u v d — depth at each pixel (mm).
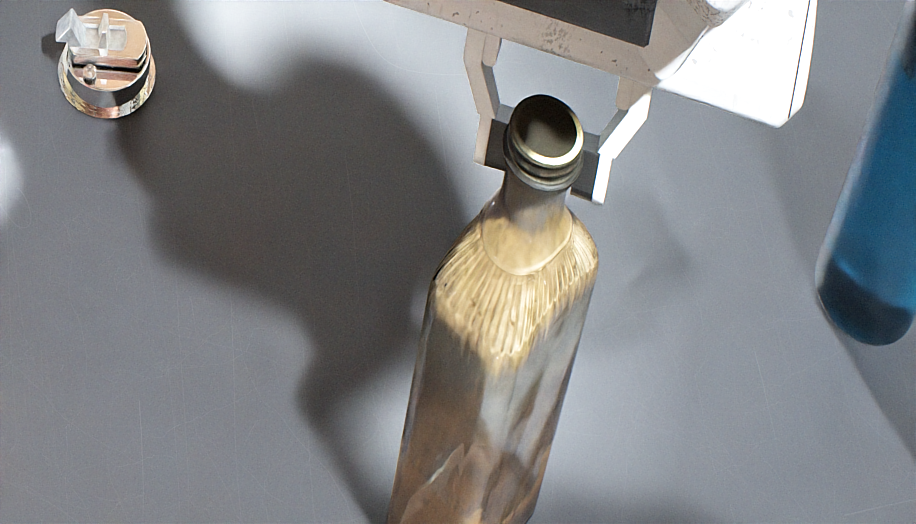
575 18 641
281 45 1063
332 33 1068
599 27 639
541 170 724
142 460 923
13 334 962
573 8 640
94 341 959
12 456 925
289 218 1000
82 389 944
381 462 922
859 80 1053
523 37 728
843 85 1051
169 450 926
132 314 968
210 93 1045
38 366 952
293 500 911
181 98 1043
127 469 920
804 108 1042
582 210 1002
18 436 930
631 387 943
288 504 910
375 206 1004
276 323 965
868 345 956
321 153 1023
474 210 1002
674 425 931
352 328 963
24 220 999
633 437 928
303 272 981
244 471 919
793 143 1028
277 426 933
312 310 969
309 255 987
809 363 951
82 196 1008
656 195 1008
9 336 961
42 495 913
